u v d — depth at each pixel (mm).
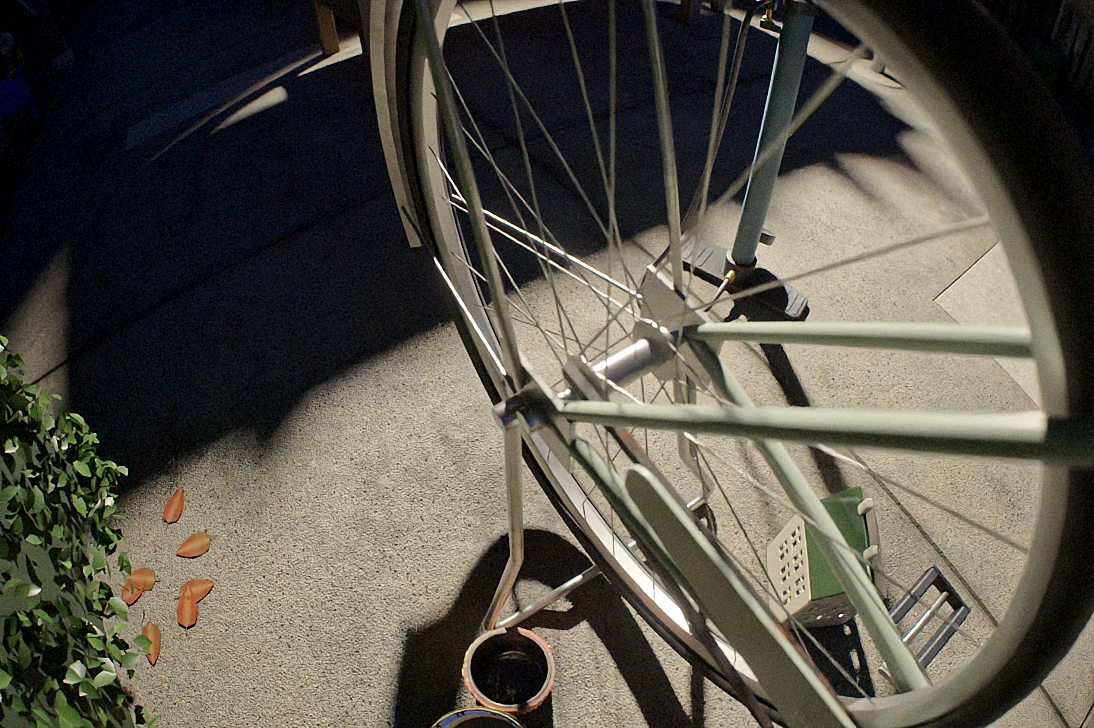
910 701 247
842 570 335
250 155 1250
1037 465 715
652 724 565
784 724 379
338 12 1298
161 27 2312
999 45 94
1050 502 134
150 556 675
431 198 566
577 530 650
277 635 624
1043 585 143
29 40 2306
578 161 1151
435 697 588
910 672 297
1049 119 92
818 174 1142
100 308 969
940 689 219
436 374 846
